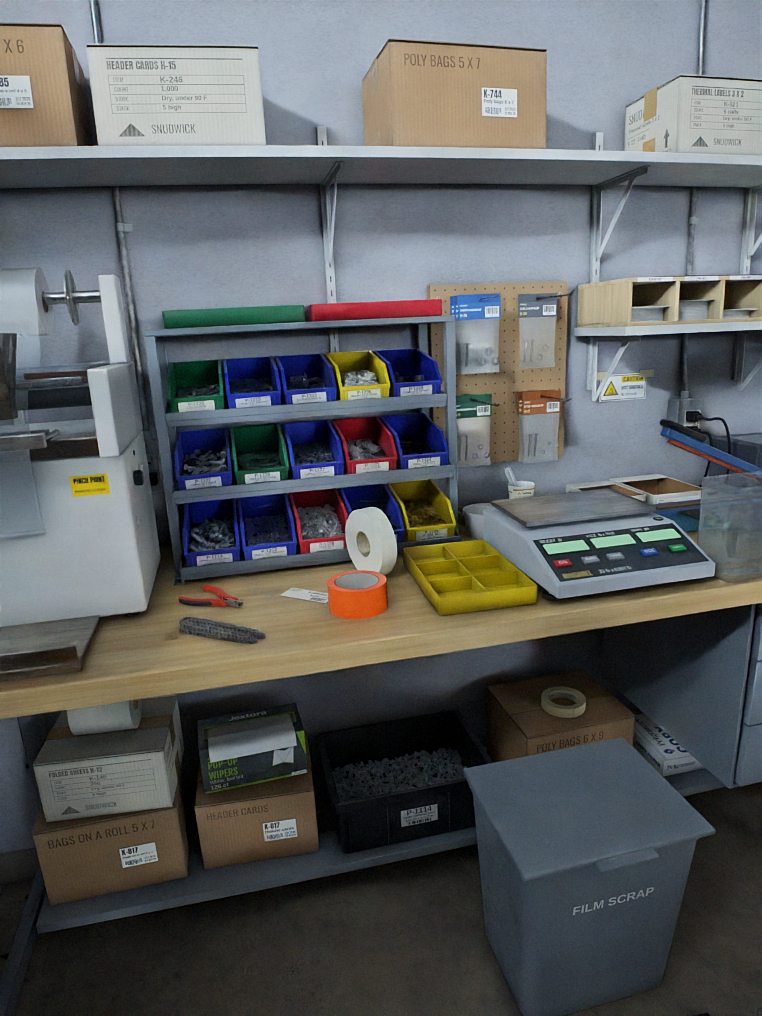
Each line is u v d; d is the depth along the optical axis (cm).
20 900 166.6
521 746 162.4
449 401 141.7
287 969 145.5
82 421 130.5
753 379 184.6
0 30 107.4
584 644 194.0
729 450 168.8
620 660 177.3
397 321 135.0
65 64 111.0
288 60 139.1
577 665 195.4
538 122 131.3
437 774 173.0
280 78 139.7
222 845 149.7
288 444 137.0
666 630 156.0
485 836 137.9
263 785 151.8
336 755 177.7
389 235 152.9
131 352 146.8
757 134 142.1
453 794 155.7
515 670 190.8
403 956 147.4
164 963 148.0
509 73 127.4
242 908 162.2
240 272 147.7
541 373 167.2
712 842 174.9
